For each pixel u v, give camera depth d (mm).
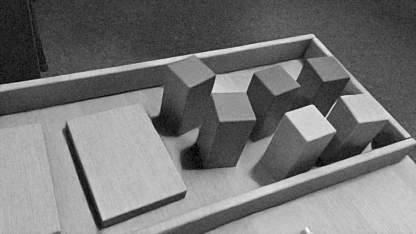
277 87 434
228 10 1946
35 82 436
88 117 448
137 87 506
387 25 2107
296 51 599
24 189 378
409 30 2109
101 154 418
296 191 426
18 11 746
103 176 401
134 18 1768
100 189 391
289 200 442
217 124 392
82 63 1522
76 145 420
